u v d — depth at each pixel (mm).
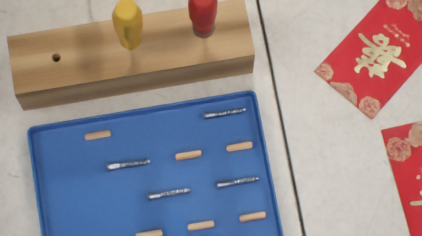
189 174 1354
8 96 1382
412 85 1387
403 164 1359
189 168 1356
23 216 1345
